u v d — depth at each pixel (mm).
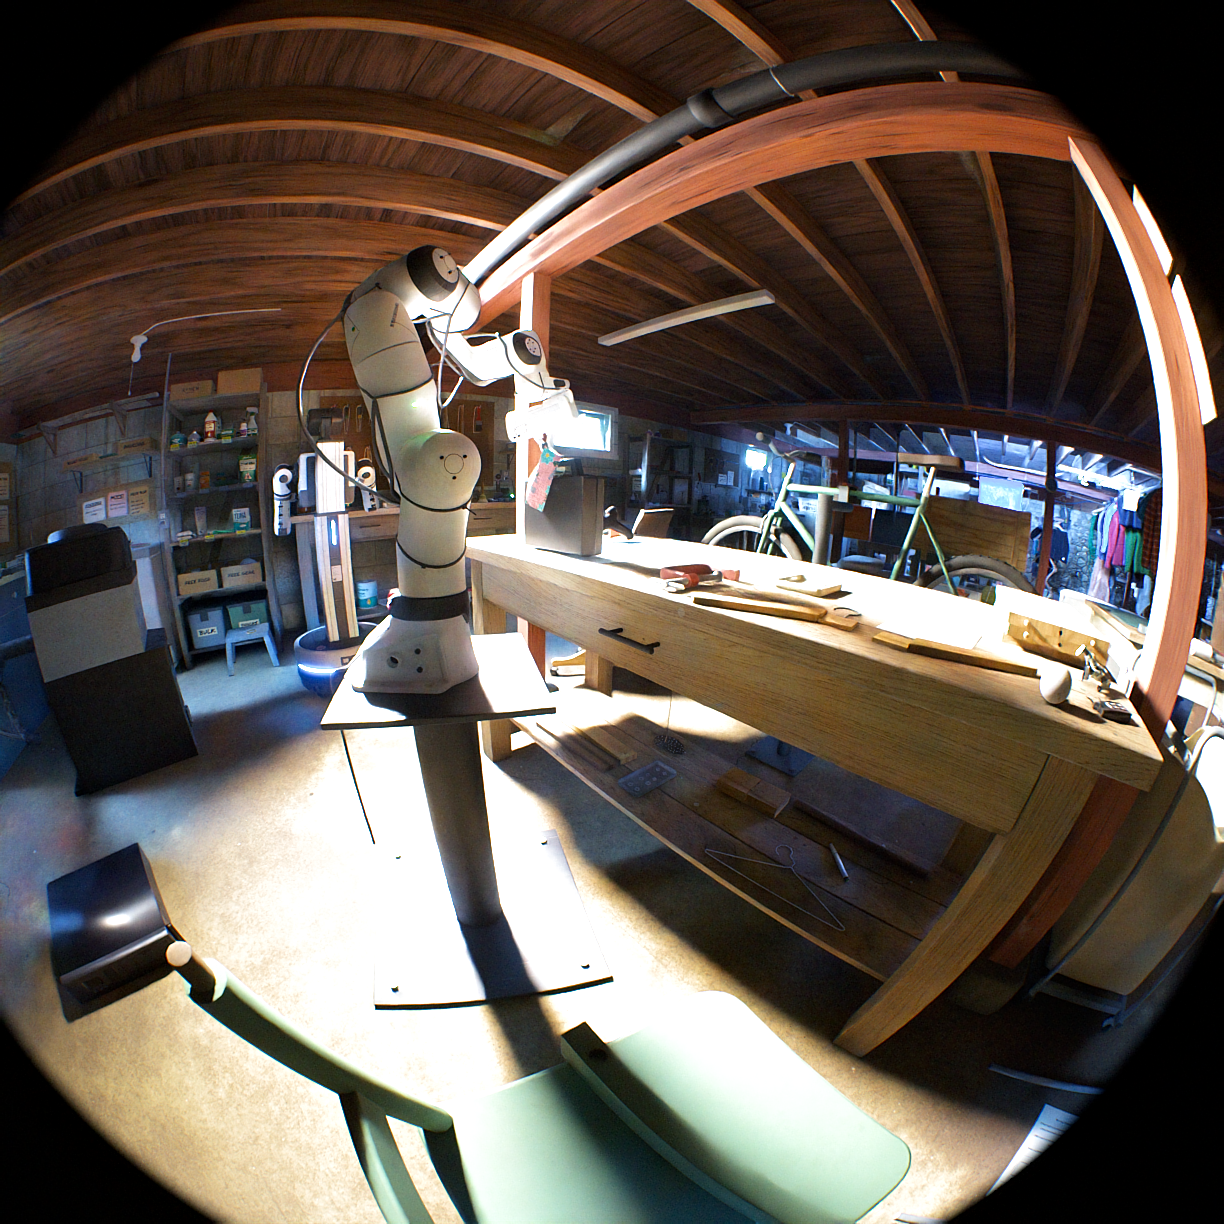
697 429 5111
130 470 1796
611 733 1462
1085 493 2887
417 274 480
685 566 824
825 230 1134
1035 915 379
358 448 2880
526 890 981
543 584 1068
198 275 1018
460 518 610
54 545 706
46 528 1357
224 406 2052
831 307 1855
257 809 1121
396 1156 96
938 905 610
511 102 619
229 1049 348
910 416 2918
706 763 1281
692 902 948
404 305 526
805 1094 206
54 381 909
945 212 675
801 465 7049
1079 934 273
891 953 539
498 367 891
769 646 534
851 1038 451
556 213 990
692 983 711
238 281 1170
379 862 1026
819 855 858
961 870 670
